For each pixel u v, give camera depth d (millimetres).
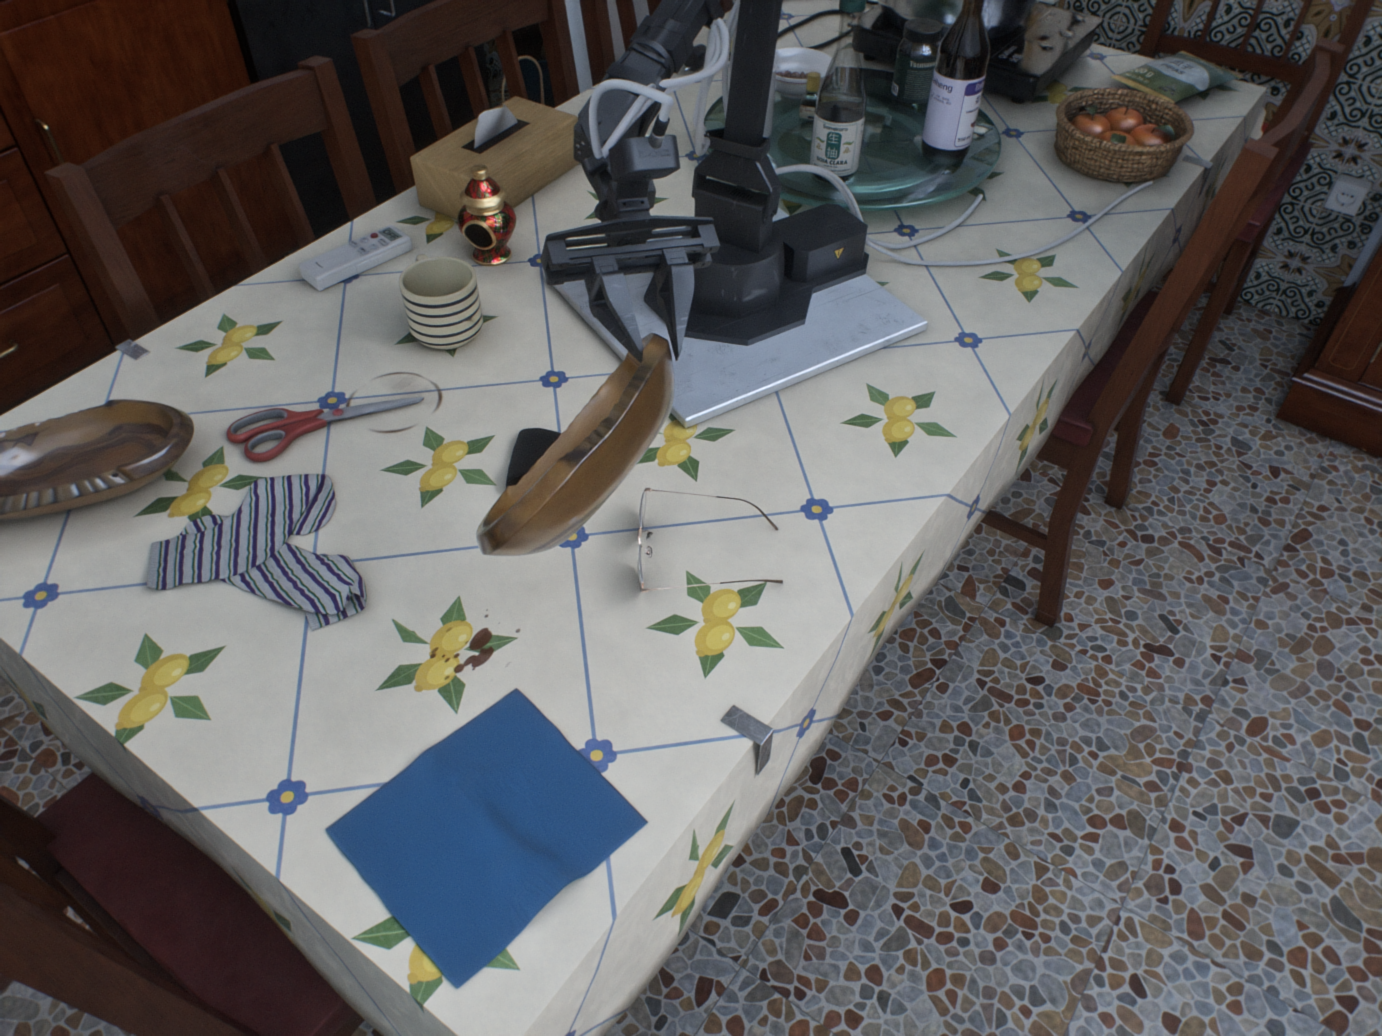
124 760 921
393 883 810
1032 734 1776
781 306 1300
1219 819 1669
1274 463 2239
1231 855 1628
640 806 857
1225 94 1766
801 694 957
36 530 1066
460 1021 743
